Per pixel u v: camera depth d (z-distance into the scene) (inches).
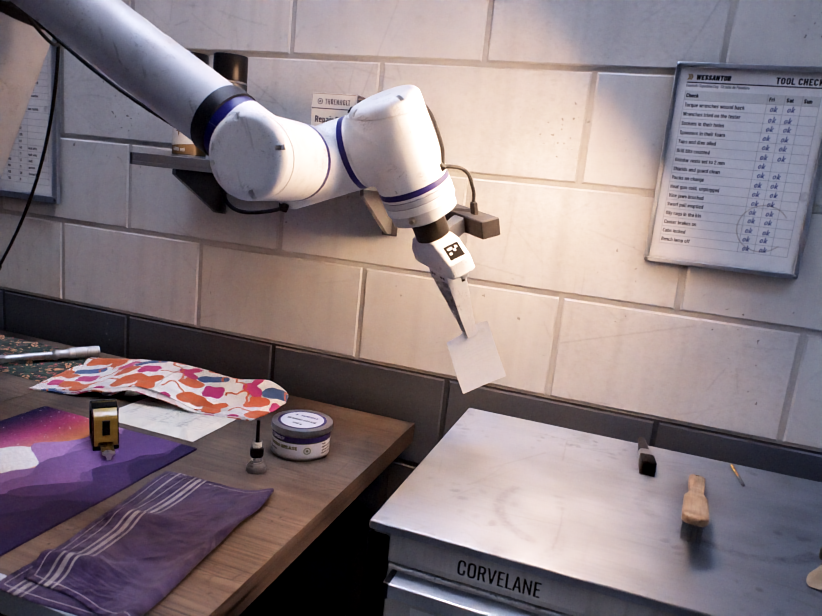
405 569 31.78
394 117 32.43
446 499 34.59
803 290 42.89
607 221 46.32
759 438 45.28
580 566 29.62
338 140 33.82
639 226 45.66
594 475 39.46
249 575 31.20
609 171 45.77
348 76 51.12
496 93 47.54
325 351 55.69
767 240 42.83
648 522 34.34
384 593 30.92
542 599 29.68
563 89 45.95
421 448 53.90
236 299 57.75
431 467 38.27
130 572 30.18
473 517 33.01
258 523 35.78
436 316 51.69
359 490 43.22
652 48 43.68
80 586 29.03
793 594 29.13
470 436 43.59
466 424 45.69
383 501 52.90
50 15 32.12
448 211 35.45
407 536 31.25
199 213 57.67
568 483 38.00
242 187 29.34
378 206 48.38
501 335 50.16
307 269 54.93
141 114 58.12
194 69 30.99
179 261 59.18
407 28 48.99
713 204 43.57
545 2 45.46
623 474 40.03
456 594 30.58
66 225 62.91
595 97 45.37
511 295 49.42
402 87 33.97
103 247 61.83
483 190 48.94
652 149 44.64
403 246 51.75
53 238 63.75
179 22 55.43
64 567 29.85
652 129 44.45
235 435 46.93
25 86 42.10
